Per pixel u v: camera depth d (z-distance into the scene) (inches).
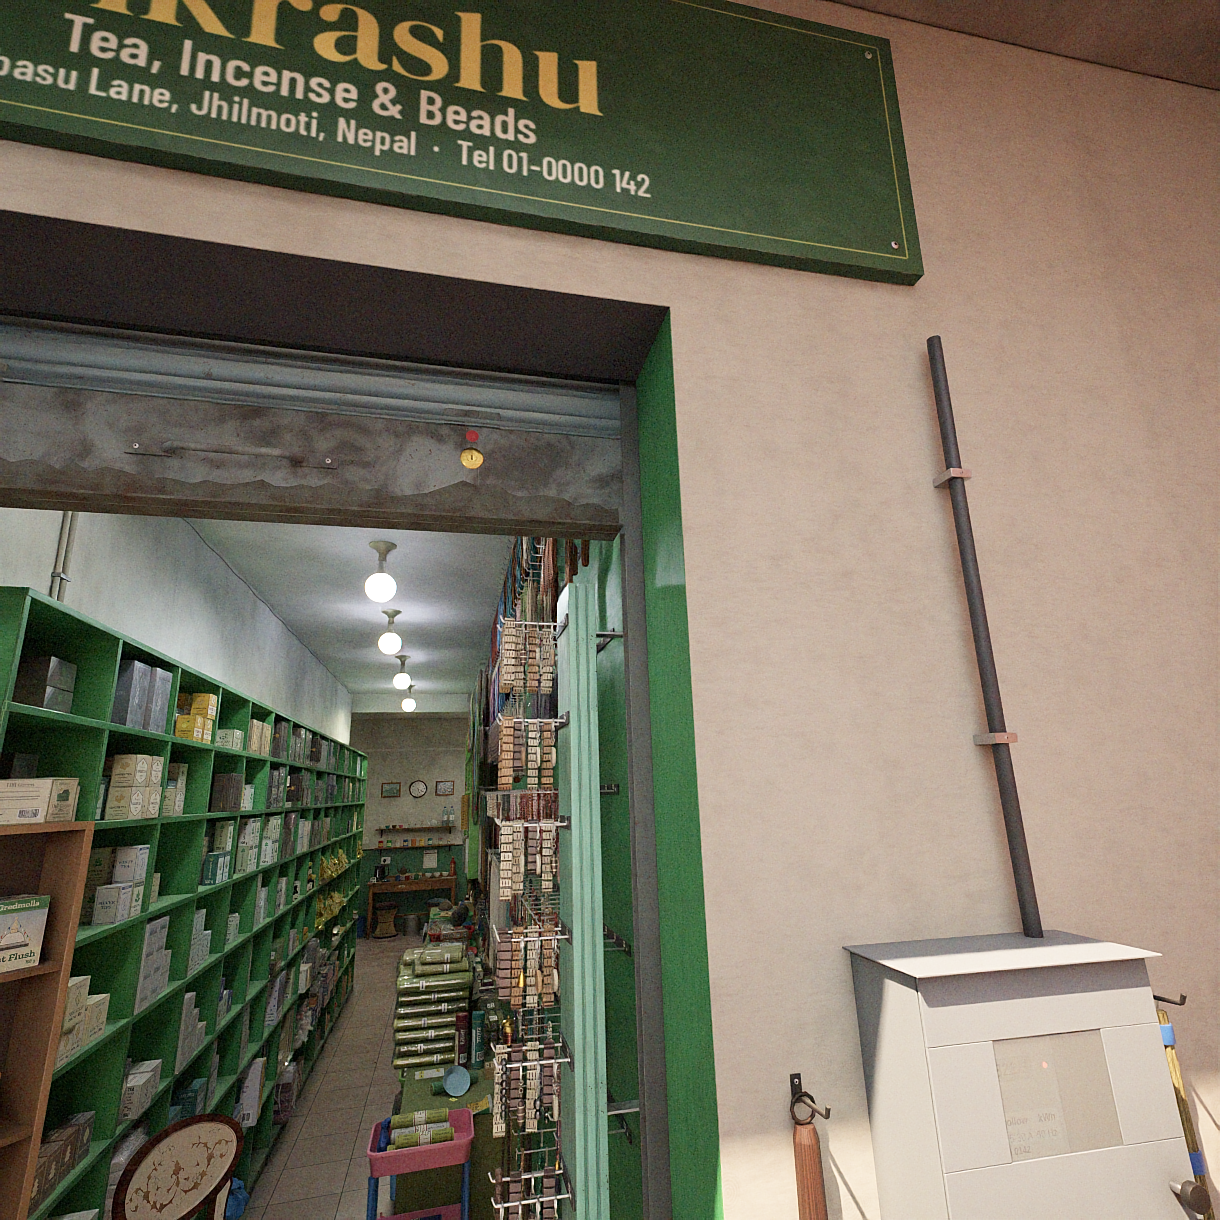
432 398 47.69
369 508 43.00
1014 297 49.02
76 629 71.33
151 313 41.57
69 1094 79.34
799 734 37.10
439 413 47.37
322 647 222.04
